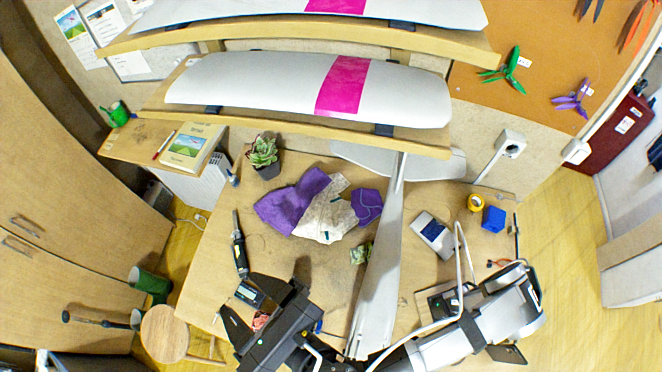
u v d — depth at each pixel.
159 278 1.305
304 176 0.799
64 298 0.718
